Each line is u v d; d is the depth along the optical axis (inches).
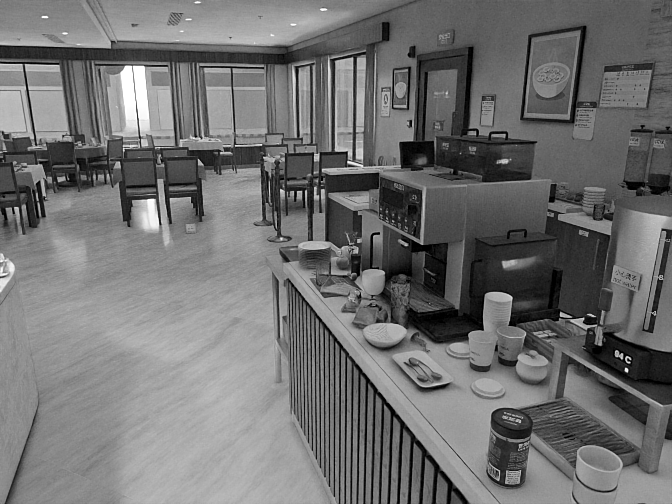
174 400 117.36
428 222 66.45
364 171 184.21
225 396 118.95
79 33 337.05
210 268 208.50
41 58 424.36
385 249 83.24
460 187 66.63
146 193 276.92
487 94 211.19
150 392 120.54
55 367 131.70
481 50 212.22
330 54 380.28
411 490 53.67
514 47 193.38
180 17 310.95
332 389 76.94
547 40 176.81
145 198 276.40
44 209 297.21
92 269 207.15
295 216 300.56
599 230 128.85
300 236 255.91
